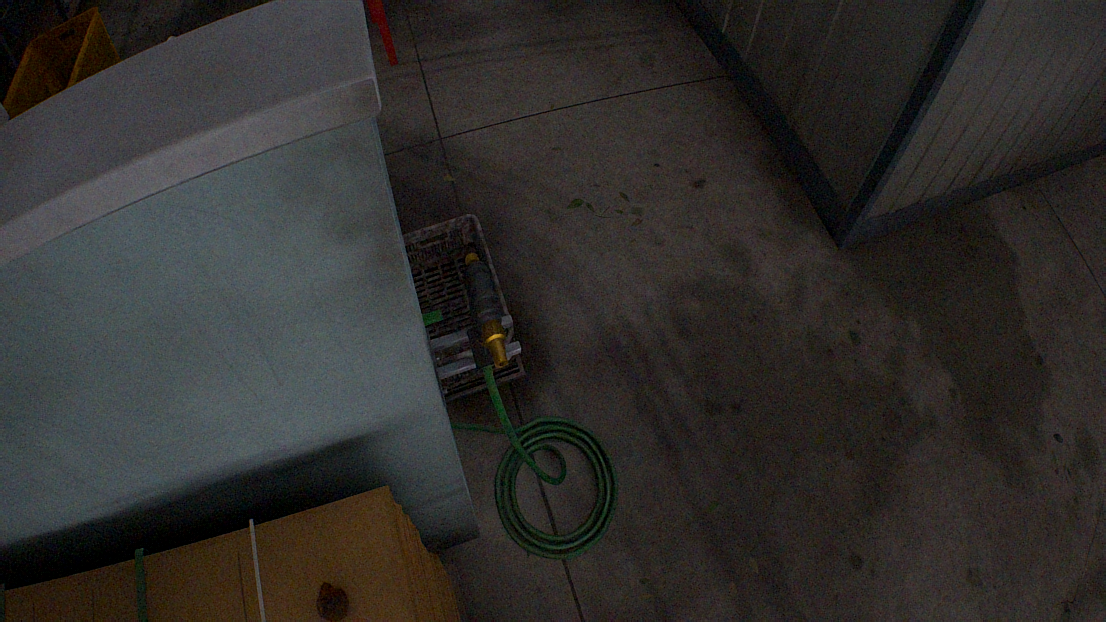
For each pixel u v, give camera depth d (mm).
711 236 1996
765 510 1561
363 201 482
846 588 1457
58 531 697
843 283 1936
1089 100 1883
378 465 915
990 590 1434
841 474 1613
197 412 617
